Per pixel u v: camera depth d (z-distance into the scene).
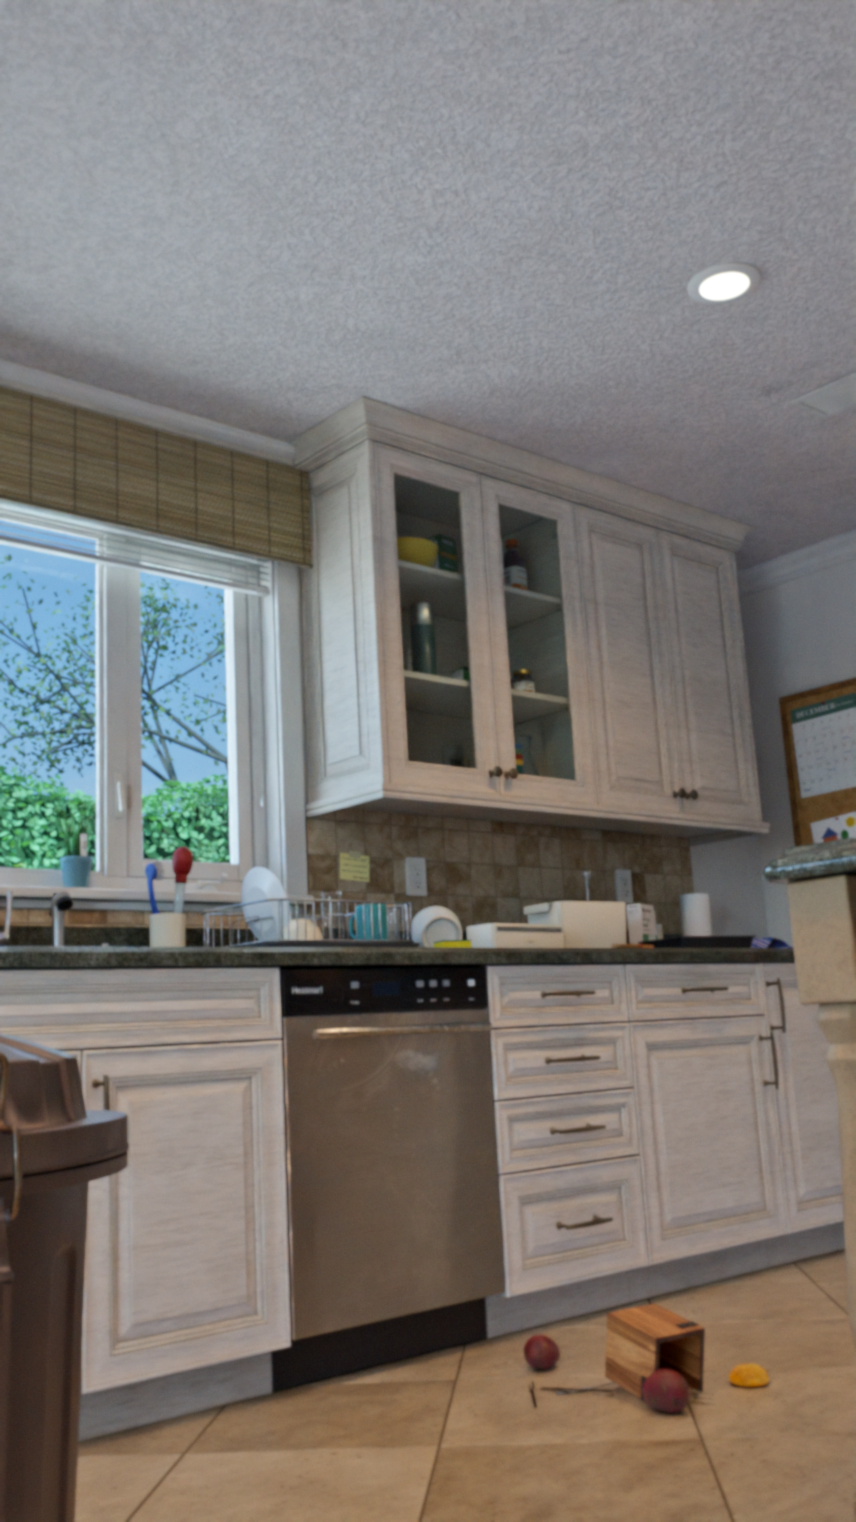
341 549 3.763
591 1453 2.256
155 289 3.083
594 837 4.503
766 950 3.946
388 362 3.473
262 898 3.225
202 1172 2.657
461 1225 3.048
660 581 4.450
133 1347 2.499
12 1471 0.852
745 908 4.982
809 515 4.690
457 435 3.884
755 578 5.208
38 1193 0.899
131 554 3.641
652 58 2.429
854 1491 2.012
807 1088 3.984
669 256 3.060
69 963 2.527
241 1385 2.706
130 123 2.527
